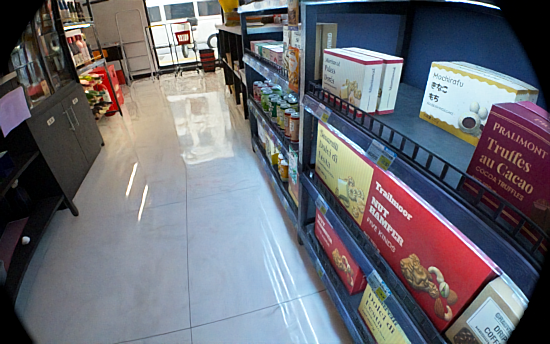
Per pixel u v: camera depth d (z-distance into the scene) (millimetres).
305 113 810
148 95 3679
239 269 1104
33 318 884
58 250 1217
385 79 544
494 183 295
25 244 1017
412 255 480
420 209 439
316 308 939
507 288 310
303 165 925
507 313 289
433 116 532
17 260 935
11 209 1240
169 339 857
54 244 1253
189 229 1324
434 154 363
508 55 478
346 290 848
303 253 1160
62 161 1465
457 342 390
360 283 797
